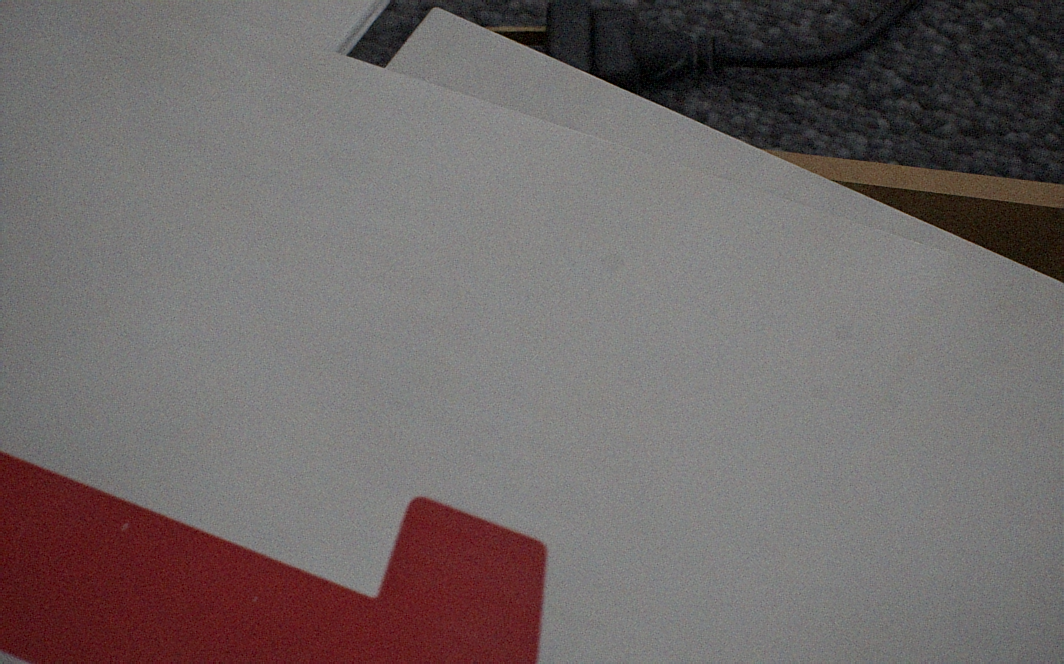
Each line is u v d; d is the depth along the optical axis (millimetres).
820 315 416
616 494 405
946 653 387
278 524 410
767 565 397
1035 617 388
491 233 430
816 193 428
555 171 435
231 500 413
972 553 394
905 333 413
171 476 416
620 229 428
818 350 413
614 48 816
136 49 457
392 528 407
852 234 422
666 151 435
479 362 419
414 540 406
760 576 396
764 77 830
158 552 410
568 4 823
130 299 433
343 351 423
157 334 429
